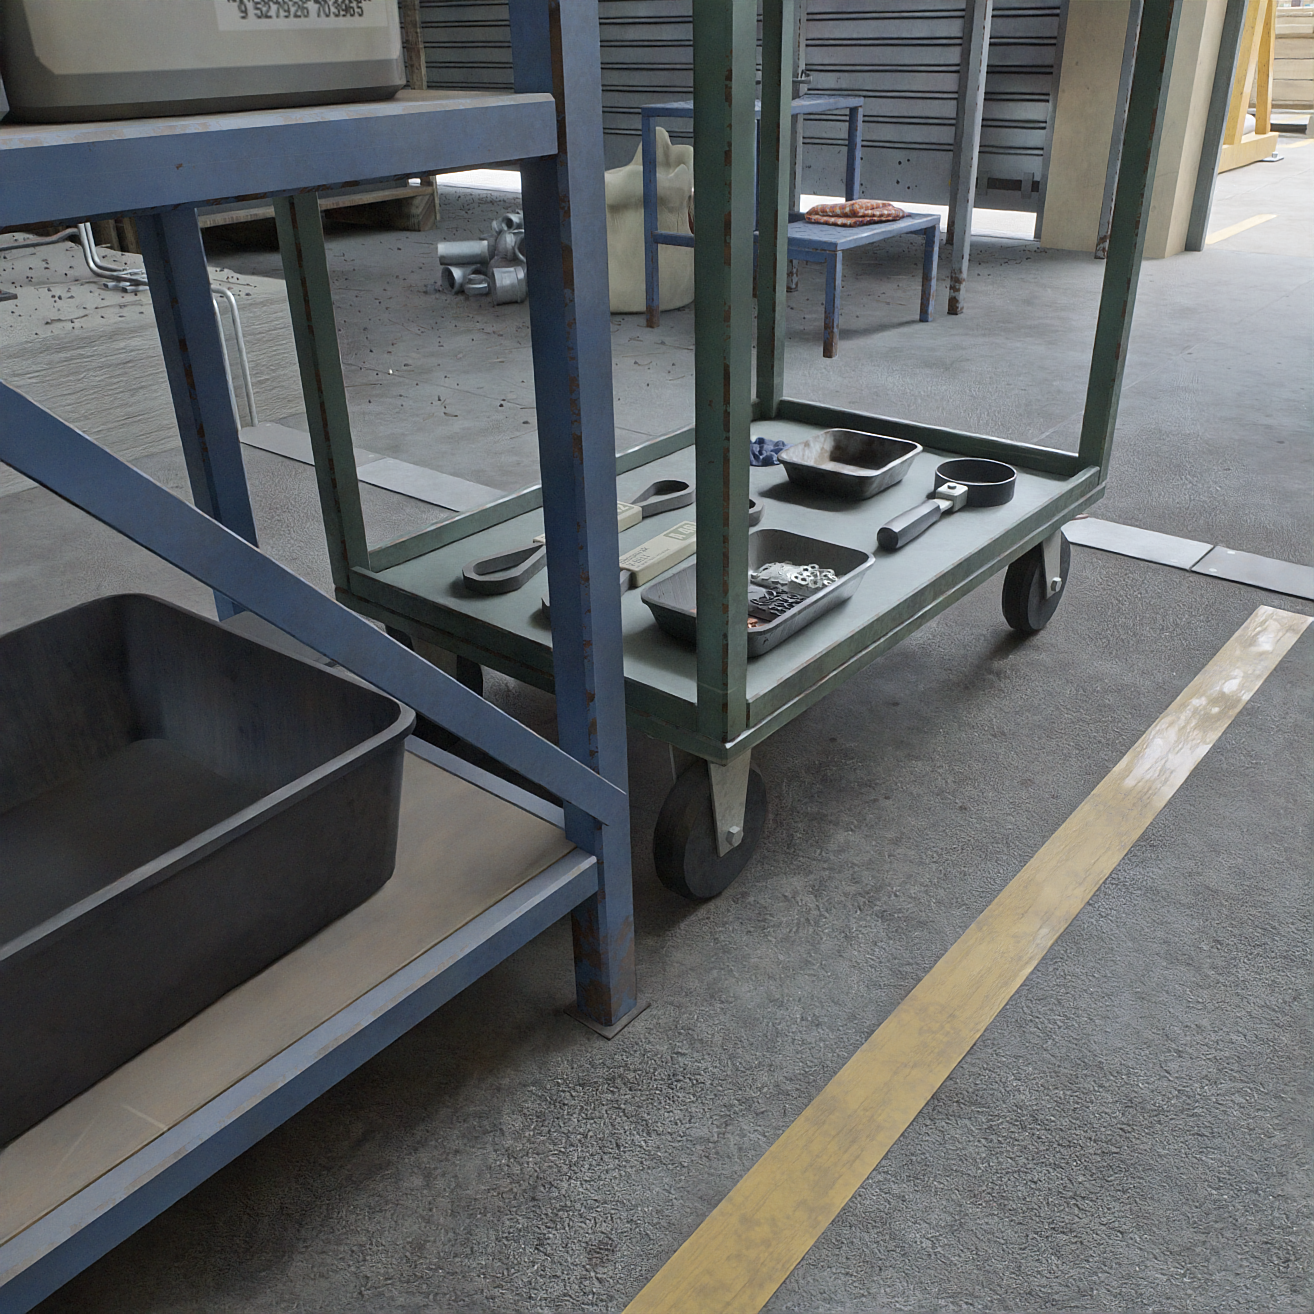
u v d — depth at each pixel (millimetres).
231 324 2151
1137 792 1139
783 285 1510
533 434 2161
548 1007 909
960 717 1268
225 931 676
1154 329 2760
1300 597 1503
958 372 2469
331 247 4006
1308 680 1322
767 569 1128
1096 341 1269
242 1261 728
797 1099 827
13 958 560
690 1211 752
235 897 672
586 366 665
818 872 1045
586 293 649
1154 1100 820
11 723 860
